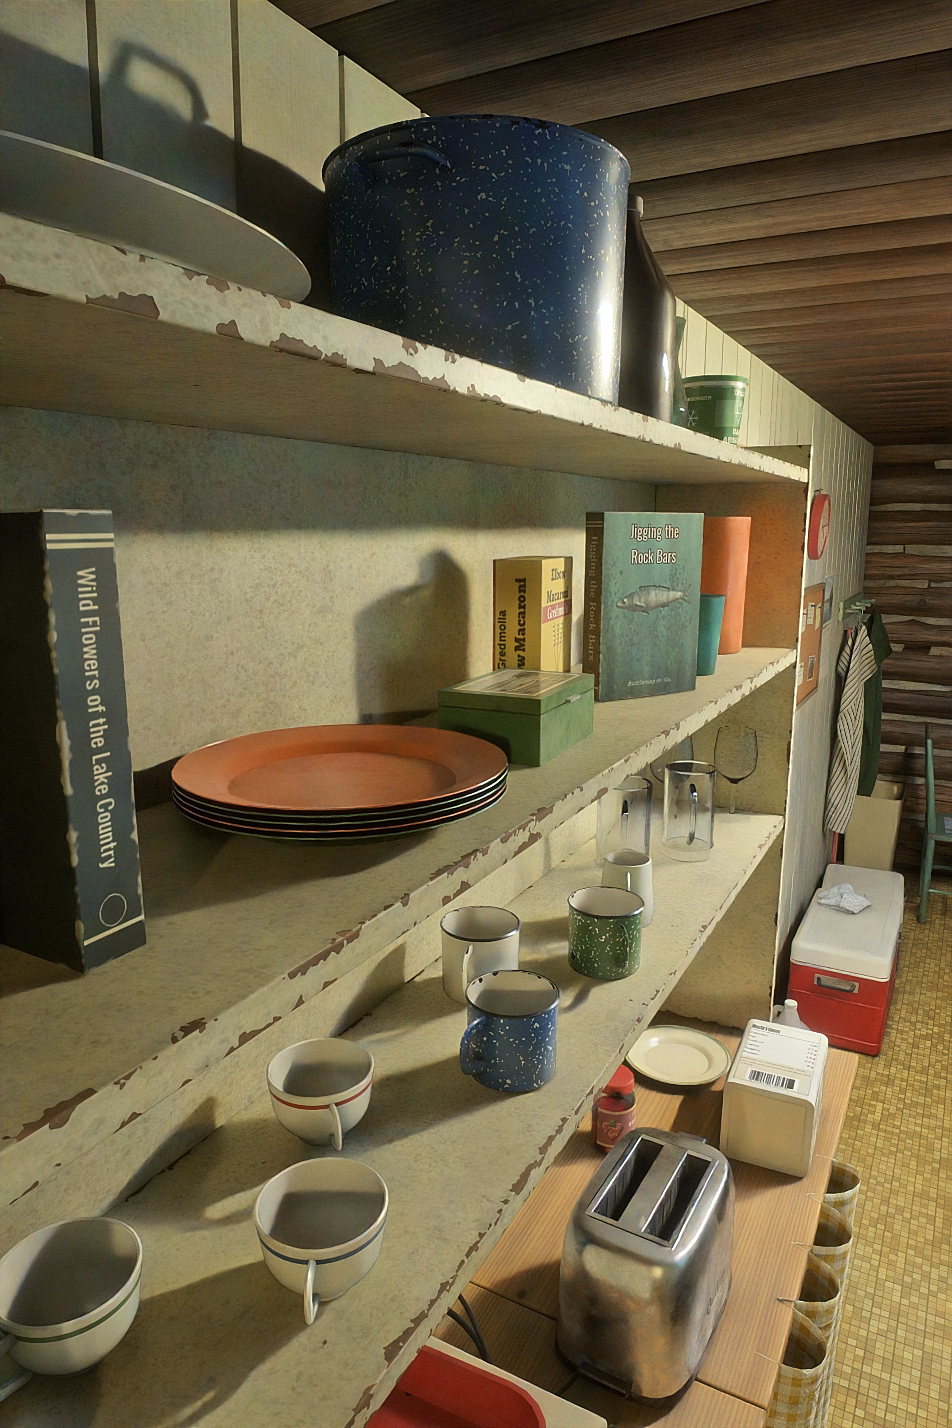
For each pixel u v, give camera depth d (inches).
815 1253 47.29
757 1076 53.51
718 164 40.93
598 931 39.99
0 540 15.44
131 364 16.11
